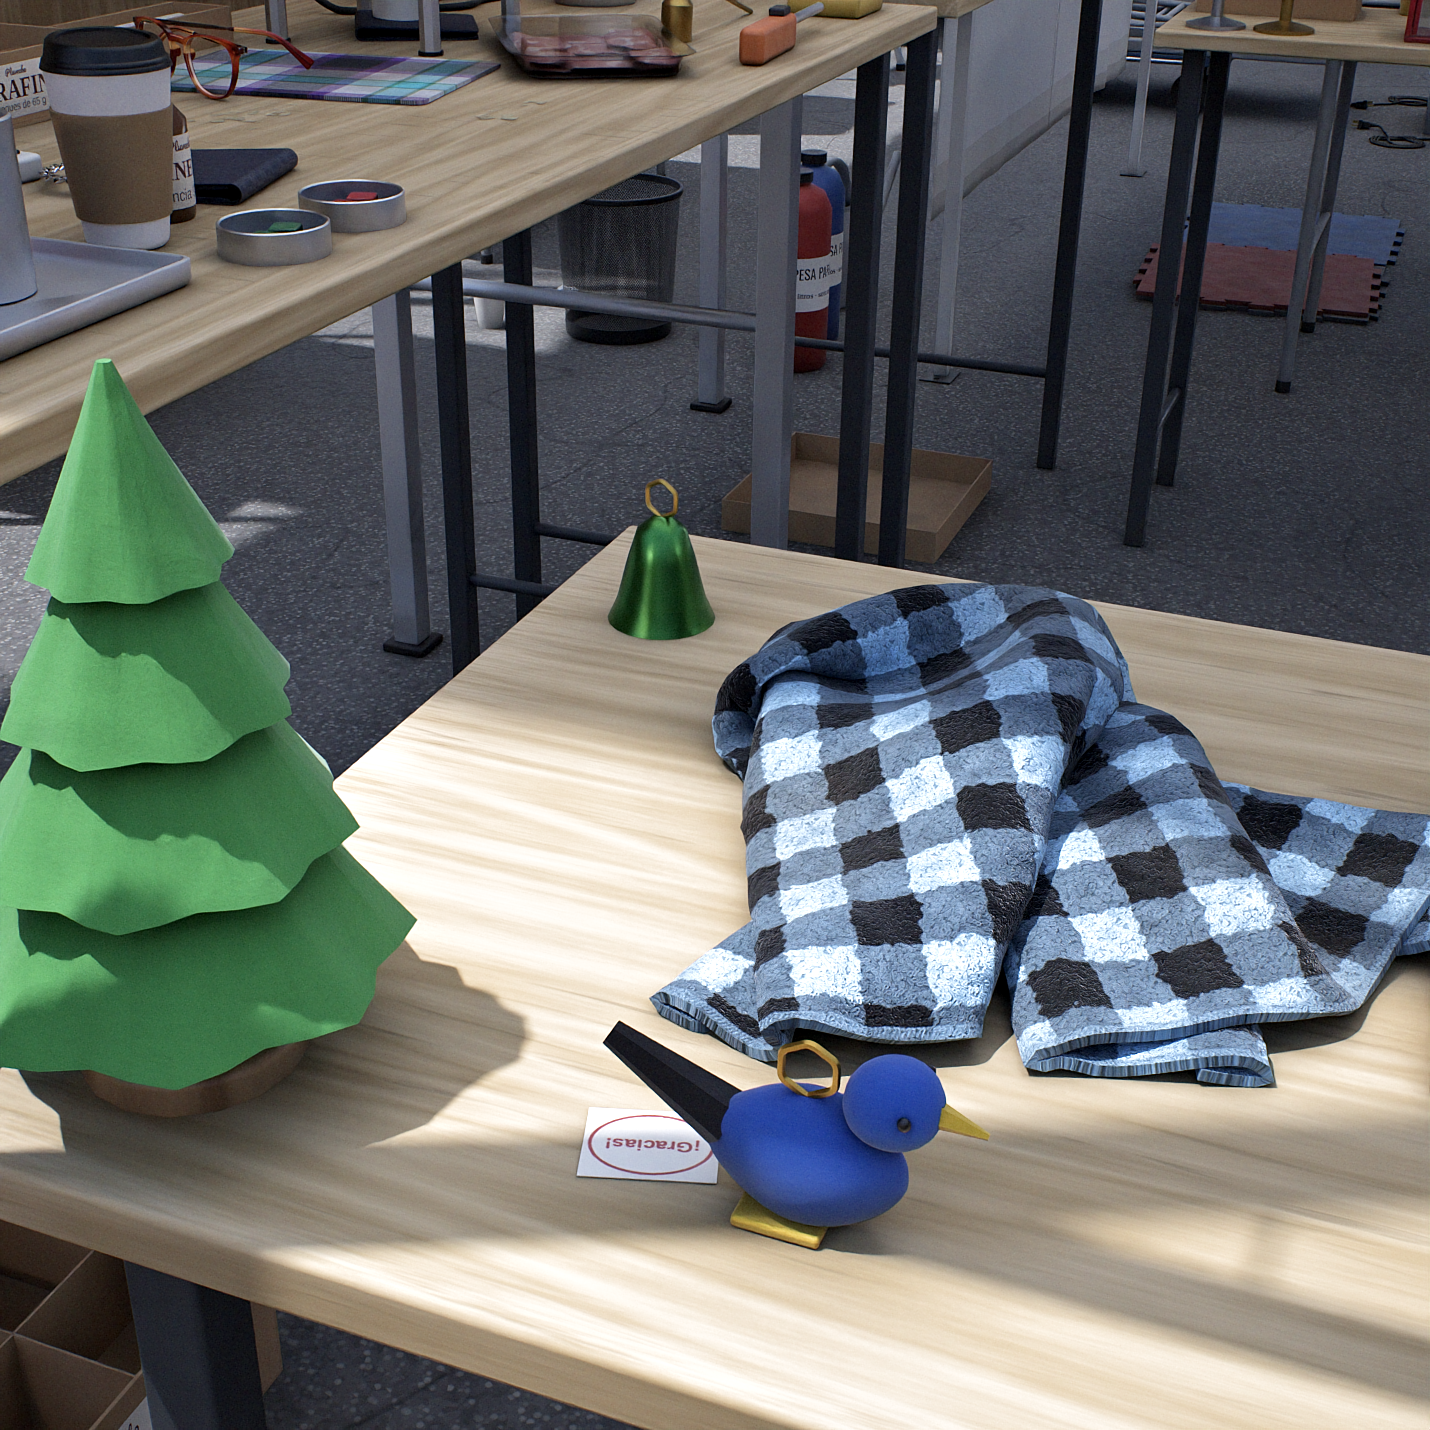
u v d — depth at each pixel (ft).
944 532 9.441
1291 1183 1.803
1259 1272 1.699
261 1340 4.645
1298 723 2.628
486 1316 1.641
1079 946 2.040
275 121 4.439
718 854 2.307
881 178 6.494
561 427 11.054
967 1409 1.557
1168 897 2.088
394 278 3.398
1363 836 2.258
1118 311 13.368
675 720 2.611
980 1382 1.583
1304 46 8.214
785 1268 1.696
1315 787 2.472
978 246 14.942
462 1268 1.690
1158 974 2.013
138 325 2.975
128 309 3.053
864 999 1.940
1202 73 8.550
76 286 3.132
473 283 7.544
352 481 10.240
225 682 1.717
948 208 11.508
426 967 2.092
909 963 1.973
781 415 7.262
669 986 2.014
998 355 12.412
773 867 2.179
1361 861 2.234
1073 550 9.534
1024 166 17.608
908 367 7.319
